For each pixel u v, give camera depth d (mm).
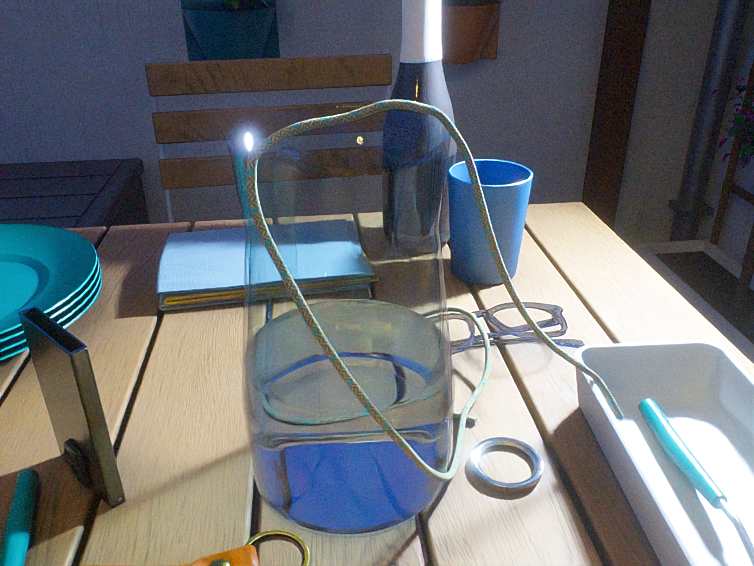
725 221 1700
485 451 405
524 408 441
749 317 1439
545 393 455
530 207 758
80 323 542
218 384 468
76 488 381
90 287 542
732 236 1675
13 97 1543
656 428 401
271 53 1556
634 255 645
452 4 1552
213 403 449
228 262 592
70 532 353
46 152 1608
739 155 1629
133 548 344
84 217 1273
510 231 569
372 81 1134
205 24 1437
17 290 541
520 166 589
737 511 357
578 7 1594
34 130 1582
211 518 361
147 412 441
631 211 1862
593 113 1658
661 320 538
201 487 381
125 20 1495
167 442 415
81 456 368
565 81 1672
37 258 580
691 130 1771
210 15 1420
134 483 384
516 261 596
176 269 581
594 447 408
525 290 585
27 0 1455
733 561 329
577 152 1763
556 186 1801
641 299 569
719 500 342
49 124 1580
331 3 1528
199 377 475
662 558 322
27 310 358
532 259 639
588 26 1617
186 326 537
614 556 337
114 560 337
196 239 637
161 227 716
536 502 369
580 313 549
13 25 1475
